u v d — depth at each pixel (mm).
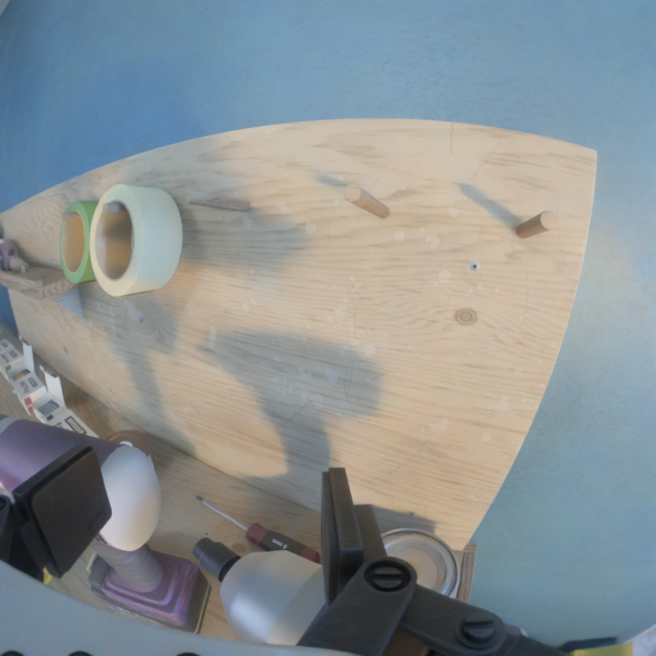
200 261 302
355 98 257
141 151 370
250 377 337
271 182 243
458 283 222
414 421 282
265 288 285
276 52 257
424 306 239
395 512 341
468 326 231
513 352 225
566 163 159
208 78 293
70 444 144
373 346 268
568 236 178
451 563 272
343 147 212
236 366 338
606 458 293
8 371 540
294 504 405
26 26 345
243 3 235
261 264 277
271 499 410
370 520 79
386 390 280
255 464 400
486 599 486
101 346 458
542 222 128
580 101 180
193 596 228
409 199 212
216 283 305
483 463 272
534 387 227
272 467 388
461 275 219
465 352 240
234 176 252
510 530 389
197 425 418
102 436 472
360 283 251
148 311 366
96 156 408
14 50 404
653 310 220
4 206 679
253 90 285
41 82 401
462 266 216
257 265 279
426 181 202
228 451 413
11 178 595
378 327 260
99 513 83
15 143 530
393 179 210
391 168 207
